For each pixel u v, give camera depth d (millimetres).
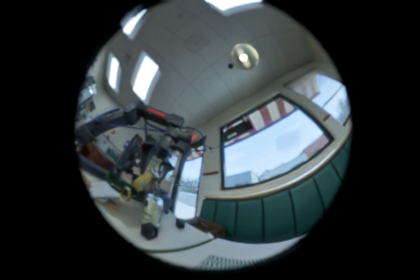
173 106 1816
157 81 1290
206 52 944
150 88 1384
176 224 122
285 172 394
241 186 600
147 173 114
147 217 62
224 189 690
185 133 274
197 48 864
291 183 248
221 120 1630
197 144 1749
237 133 1071
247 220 239
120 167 152
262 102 1107
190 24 421
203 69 1205
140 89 1328
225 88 1483
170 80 1326
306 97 438
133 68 831
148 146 141
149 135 139
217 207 448
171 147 213
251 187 499
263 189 418
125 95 1324
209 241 61
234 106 1634
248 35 567
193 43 783
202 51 926
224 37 686
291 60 622
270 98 1027
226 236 183
